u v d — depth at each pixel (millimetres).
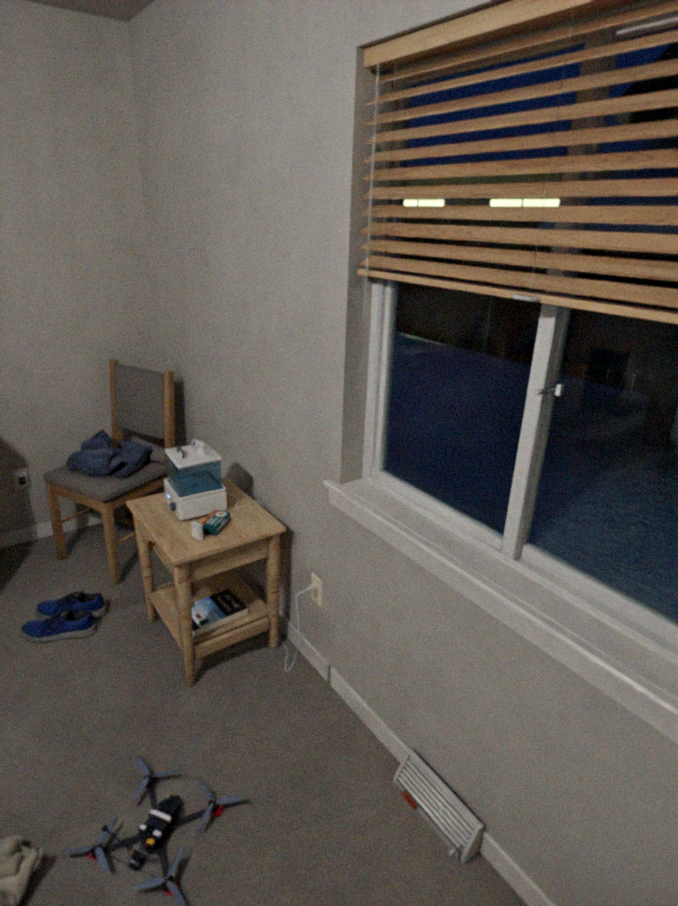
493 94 1191
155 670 2225
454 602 1517
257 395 2230
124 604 2593
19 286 2656
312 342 1834
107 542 2646
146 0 2288
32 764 1833
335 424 1818
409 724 1809
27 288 2677
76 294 2806
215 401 2588
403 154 1406
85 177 2665
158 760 1861
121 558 2935
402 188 1456
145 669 2229
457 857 1602
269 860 1583
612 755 1201
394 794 1777
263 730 1982
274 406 2132
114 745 1908
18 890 1444
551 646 1260
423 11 1223
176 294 2722
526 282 1189
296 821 1687
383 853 1610
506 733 1452
